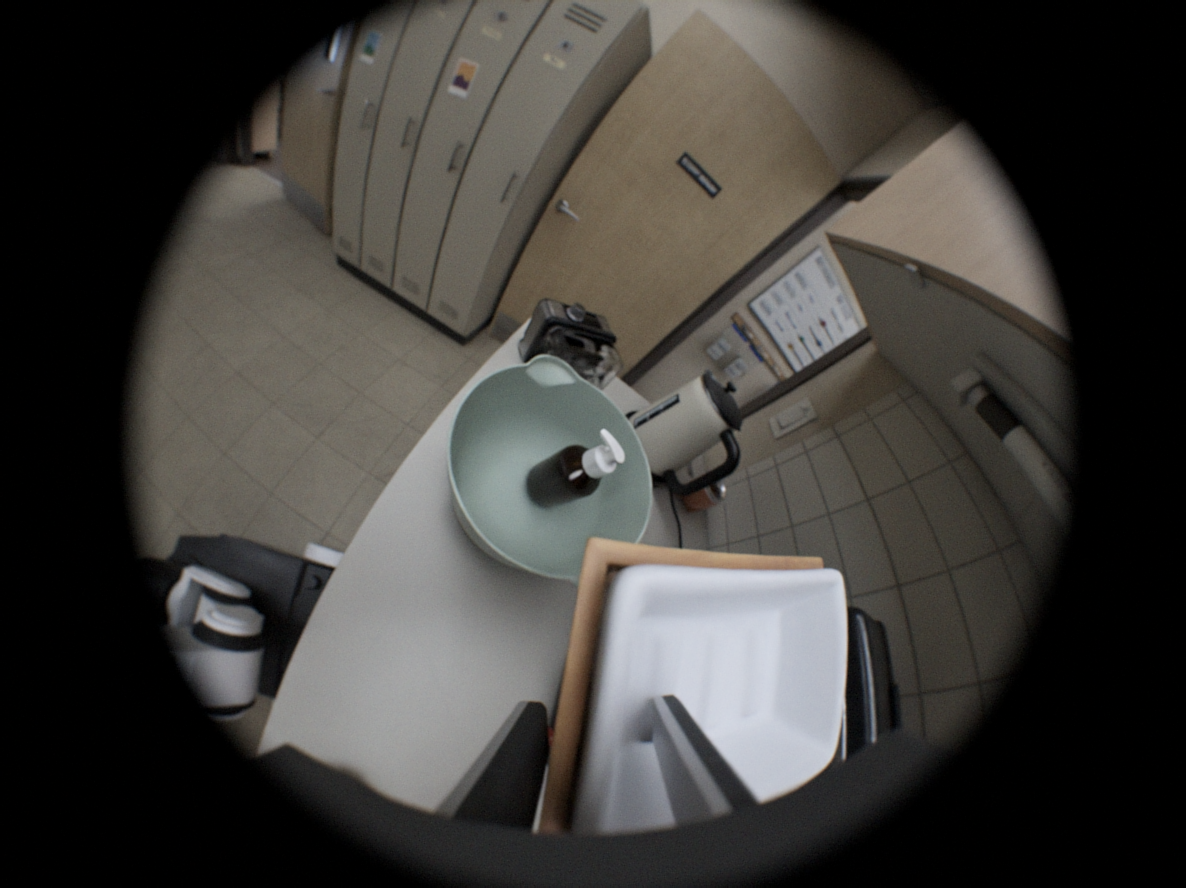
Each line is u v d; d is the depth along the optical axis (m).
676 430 0.431
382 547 0.210
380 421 0.983
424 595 0.215
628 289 1.328
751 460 0.582
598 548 0.067
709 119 0.618
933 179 0.108
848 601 0.256
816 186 0.705
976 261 0.076
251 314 0.639
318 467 0.728
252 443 0.555
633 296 1.357
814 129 0.558
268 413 0.634
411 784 0.097
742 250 1.048
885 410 0.331
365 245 0.959
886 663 0.114
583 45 0.348
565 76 0.437
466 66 0.384
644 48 0.415
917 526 0.219
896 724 0.070
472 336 1.513
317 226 1.016
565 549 0.305
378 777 0.086
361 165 0.630
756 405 0.640
